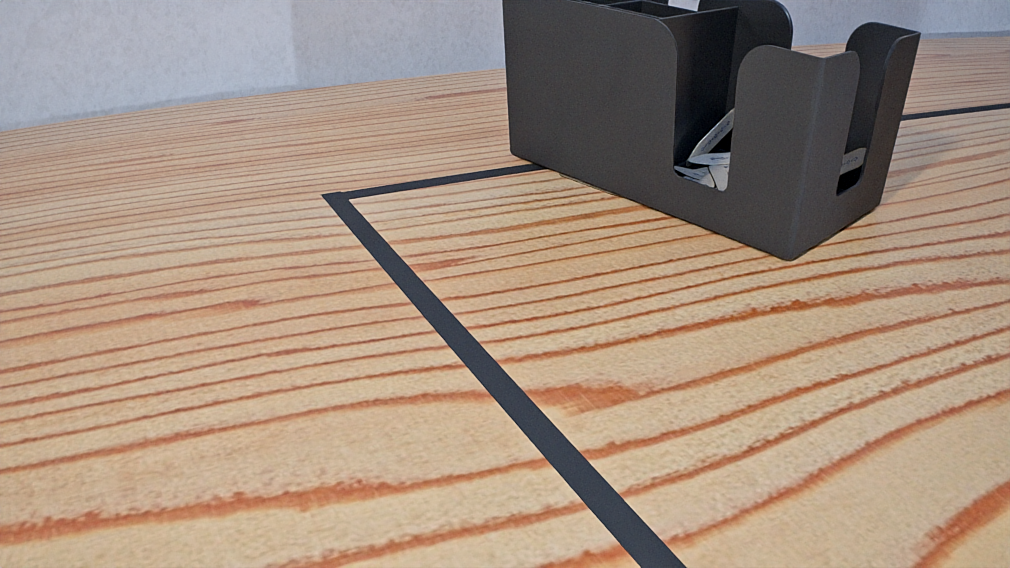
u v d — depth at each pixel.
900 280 0.484
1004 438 0.353
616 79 0.544
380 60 0.858
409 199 0.561
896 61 0.517
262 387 0.371
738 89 0.483
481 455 0.337
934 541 0.298
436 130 0.688
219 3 0.763
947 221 0.566
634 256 0.498
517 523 0.304
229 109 0.727
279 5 0.791
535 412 0.362
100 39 0.723
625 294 0.457
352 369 0.386
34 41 0.696
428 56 0.882
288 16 0.799
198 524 0.296
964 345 0.421
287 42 0.807
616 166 0.566
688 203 0.533
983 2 1.293
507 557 0.289
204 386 0.369
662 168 0.539
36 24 0.692
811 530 0.304
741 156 0.496
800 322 0.437
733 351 0.410
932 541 0.298
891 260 0.507
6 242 0.488
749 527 0.305
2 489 0.303
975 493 0.321
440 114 0.726
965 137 0.745
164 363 0.383
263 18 0.788
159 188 0.567
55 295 0.434
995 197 0.613
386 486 0.319
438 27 0.876
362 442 0.341
